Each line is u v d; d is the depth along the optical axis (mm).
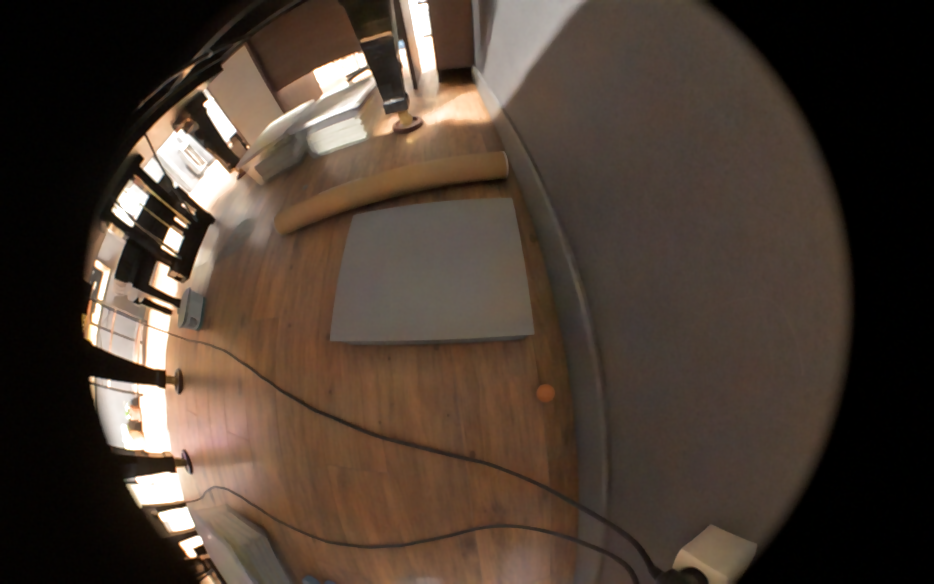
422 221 376
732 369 72
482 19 341
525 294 323
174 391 337
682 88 54
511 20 208
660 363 150
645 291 168
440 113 650
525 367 361
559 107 228
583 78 150
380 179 433
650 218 144
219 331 413
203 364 379
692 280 110
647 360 169
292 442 321
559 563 216
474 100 685
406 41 513
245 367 376
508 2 169
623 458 190
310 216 448
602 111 152
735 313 72
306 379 367
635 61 74
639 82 87
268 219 535
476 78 678
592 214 239
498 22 262
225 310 435
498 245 352
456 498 291
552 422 327
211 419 320
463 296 327
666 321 143
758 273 51
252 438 316
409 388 358
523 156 412
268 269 463
